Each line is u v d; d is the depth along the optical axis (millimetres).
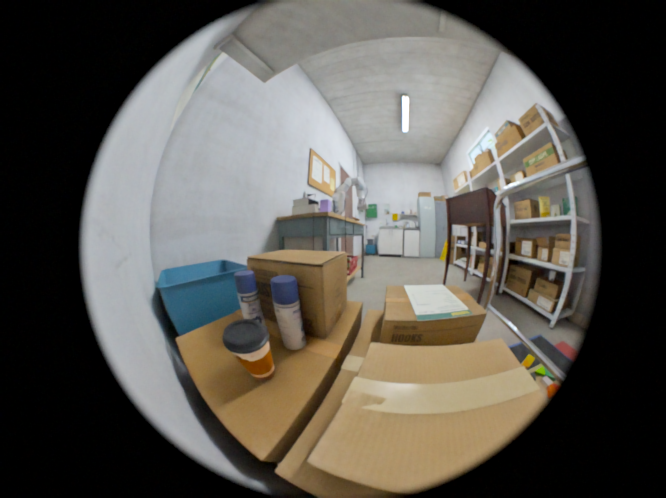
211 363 128
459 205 1222
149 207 168
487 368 64
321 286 291
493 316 600
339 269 397
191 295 247
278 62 159
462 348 130
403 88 1088
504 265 834
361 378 128
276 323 351
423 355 150
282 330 246
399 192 4306
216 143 446
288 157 1130
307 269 297
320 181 1746
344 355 305
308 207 1093
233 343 120
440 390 74
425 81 769
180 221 366
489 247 809
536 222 371
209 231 552
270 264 330
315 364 213
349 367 230
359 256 4053
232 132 516
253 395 102
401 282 1896
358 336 349
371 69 805
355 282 2005
